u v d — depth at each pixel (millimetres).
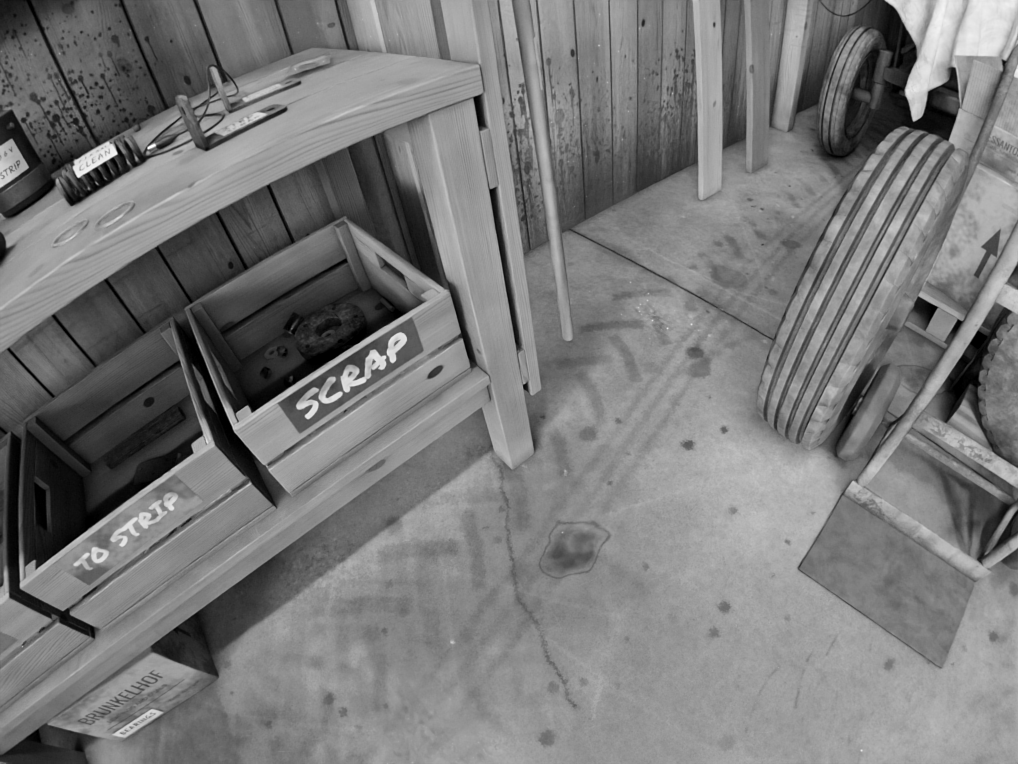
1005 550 737
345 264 1071
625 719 798
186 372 735
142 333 1000
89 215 439
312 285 1038
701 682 824
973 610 800
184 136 574
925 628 799
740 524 1025
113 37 642
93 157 476
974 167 954
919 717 696
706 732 762
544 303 1564
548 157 757
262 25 823
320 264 1024
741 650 851
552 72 1381
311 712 837
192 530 667
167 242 942
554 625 931
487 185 685
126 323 960
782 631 862
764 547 982
